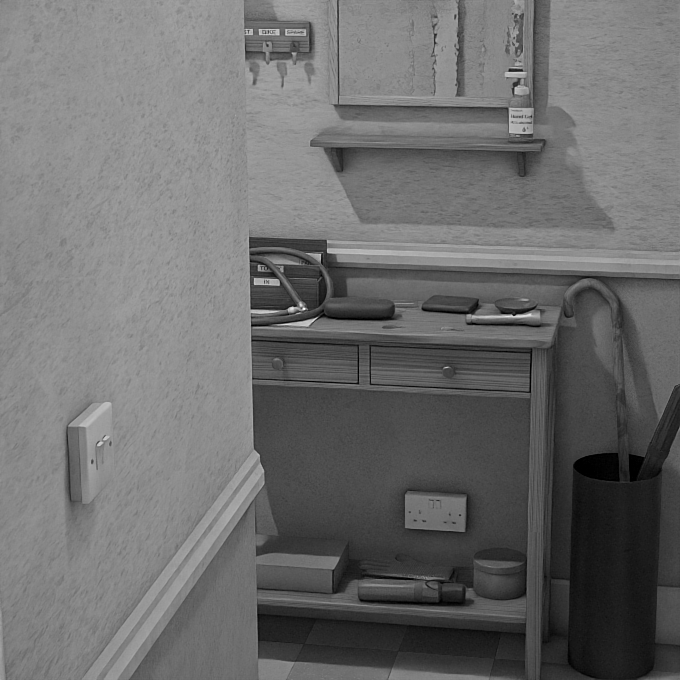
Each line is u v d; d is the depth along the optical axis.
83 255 1.861
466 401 4.151
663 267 3.958
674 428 3.902
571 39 3.885
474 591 4.075
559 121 3.937
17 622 1.717
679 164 3.911
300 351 3.874
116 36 1.936
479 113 3.967
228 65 2.412
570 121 3.933
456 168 4.010
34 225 1.716
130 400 2.043
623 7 3.846
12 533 1.694
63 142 1.786
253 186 4.113
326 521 4.300
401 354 3.831
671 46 3.848
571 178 3.966
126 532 2.050
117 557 2.021
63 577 1.843
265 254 4.061
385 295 4.121
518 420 4.138
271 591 4.089
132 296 2.034
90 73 1.857
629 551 3.924
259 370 3.905
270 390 4.238
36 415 1.744
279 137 4.071
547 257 4.008
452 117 3.981
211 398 2.400
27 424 1.721
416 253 4.064
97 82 1.881
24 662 1.741
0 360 1.645
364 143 3.934
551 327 3.840
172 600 2.182
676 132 3.894
